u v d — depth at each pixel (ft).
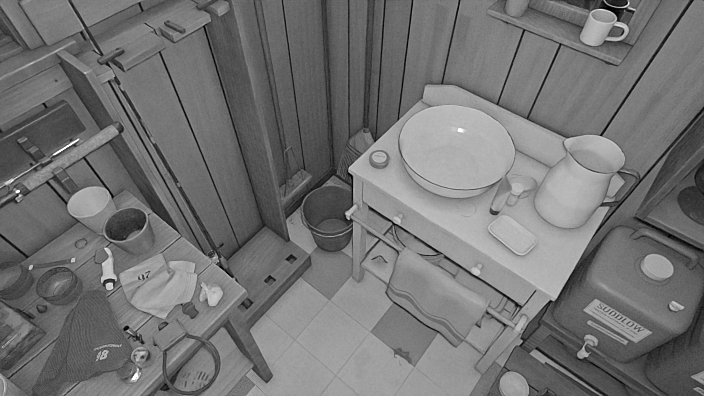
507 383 5.383
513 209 4.359
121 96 3.874
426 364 6.058
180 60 4.157
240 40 3.943
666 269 3.994
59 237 4.092
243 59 4.119
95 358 3.414
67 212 4.058
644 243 4.275
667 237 4.130
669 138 3.794
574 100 4.109
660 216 3.371
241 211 6.268
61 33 3.162
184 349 3.502
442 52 4.708
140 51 3.306
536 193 4.334
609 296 4.044
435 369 6.020
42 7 2.993
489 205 4.386
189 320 3.636
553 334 5.010
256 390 5.863
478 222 4.270
